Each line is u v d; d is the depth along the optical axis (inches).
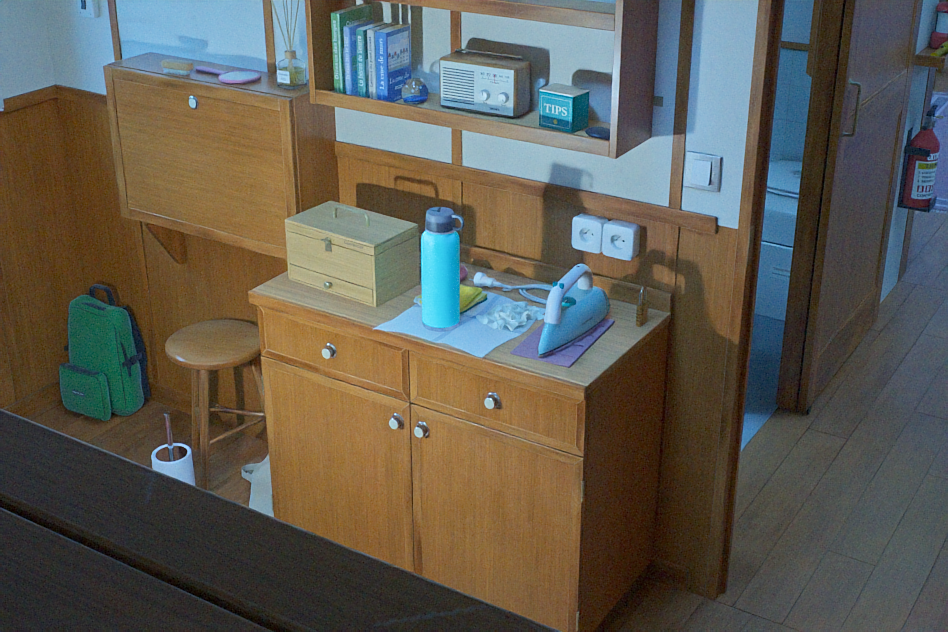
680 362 123.64
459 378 116.18
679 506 129.86
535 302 123.55
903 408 168.58
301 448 131.54
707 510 128.12
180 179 142.38
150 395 170.84
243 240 140.14
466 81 120.14
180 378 166.80
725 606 130.80
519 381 111.22
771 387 174.02
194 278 158.27
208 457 148.39
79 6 150.53
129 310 167.59
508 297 124.65
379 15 128.60
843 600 131.64
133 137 144.17
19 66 154.40
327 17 126.10
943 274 209.65
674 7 111.02
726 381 121.52
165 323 164.48
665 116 115.20
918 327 191.23
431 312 116.74
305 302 123.70
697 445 126.00
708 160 114.01
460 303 121.47
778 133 209.56
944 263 213.93
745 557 138.50
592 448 112.60
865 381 175.54
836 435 162.22
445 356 114.90
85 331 162.97
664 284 121.28
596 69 117.34
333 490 131.14
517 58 119.39
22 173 158.29
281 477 134.95
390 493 126.62
